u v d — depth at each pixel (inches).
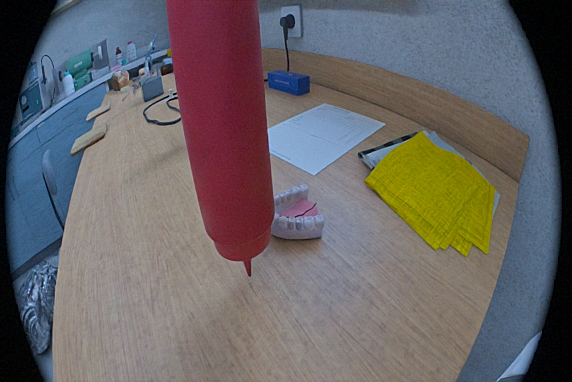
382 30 17.38
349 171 12.71
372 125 16.84
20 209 42.62
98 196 13.19
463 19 11.21
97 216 11.61
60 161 50.06
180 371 5.97
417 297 7.11
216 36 4.16
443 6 12.07
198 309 7.53
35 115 40.07
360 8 18.17
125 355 6.12
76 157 53.52
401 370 5.54
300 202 10.69
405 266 8.09
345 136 15.65
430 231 8.90
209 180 5.60
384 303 7.18
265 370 6.06
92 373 5.39
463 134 14.11
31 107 41.34
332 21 21.32
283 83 23.53
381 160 11.69
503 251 7.59
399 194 10.44
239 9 4.14
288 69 27.41
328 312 7.22
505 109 10.88
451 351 5.50
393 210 10.28
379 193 10.90
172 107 24.24
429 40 14.28
